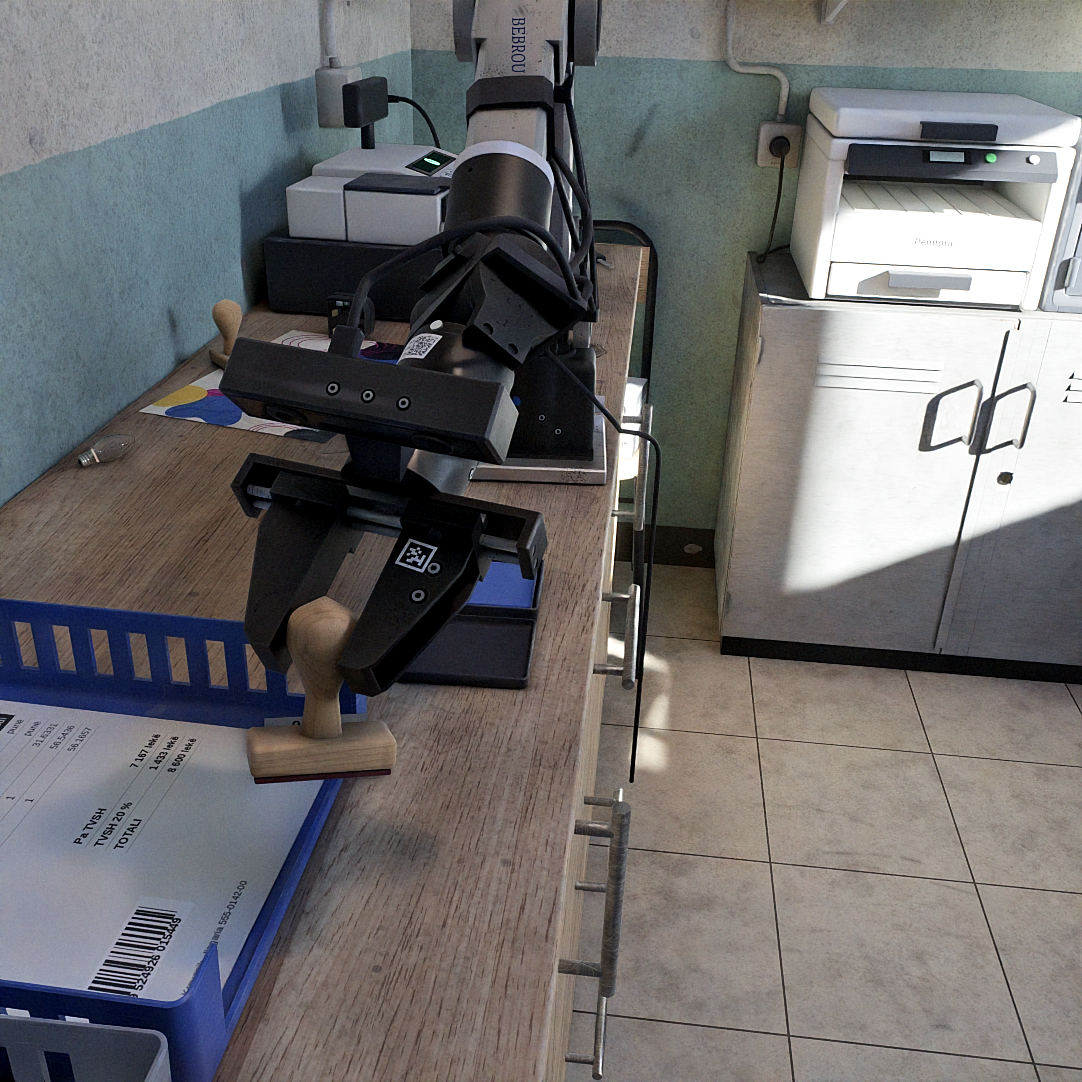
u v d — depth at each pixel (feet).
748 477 6.829
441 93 7.273
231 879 1.729
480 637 2.382
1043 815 6.240
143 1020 1.311
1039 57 6.774
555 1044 2.926
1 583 2.554
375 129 6.433
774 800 6.295
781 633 7.335
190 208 3.966
